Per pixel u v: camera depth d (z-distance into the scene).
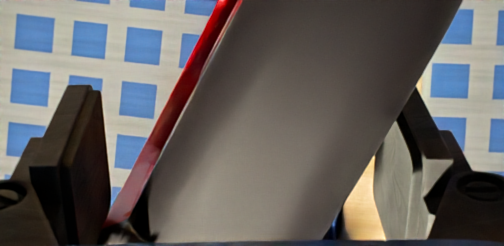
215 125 0.155
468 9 0.320
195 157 0.157
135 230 0.167
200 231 0.160
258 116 0.151
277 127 0.152
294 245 0.112
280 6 0.148
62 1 0.317
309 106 0.150
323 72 0.149
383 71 0.149
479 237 0.126
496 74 0.323
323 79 0.149
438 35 0.153
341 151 0.154
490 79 0.323
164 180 0.162
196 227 0.160
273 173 0.155
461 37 0.321
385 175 0.173
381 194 0.179
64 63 0.320
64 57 0.320
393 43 0.148
